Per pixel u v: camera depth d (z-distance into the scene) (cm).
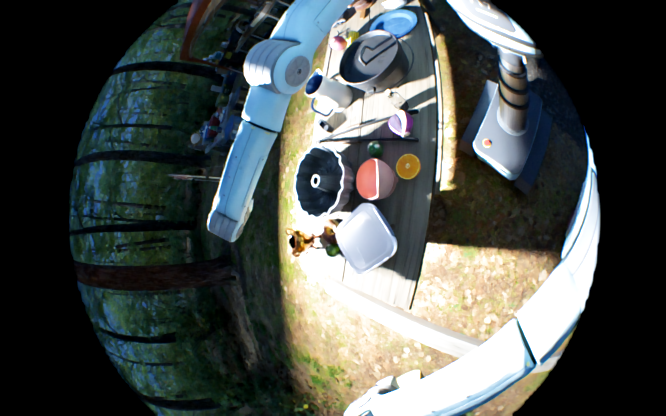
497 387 7.6
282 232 249.3
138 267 254.8
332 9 20.1
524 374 5.9
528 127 54.8
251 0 278.5
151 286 261.8
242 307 390.0
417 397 13.9
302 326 222.4
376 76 43.6
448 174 110.7
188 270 336.2
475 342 86.6
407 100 51.5
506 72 31.4
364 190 60.4
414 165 48.4
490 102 75.2
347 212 69.2
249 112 29.7
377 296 60.0
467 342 88.4
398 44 37.8
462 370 12.2
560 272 7.1
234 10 397.5
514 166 64.4
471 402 8.7
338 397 177.0
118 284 193.8
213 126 249.9
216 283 374.9
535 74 46.3
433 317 114.8
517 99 39.1
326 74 72.5
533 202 71.1
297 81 28.2
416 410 12.5
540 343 5.9
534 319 8.0
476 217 98.5
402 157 50.9
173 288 303.9
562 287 6.2
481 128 74.8
